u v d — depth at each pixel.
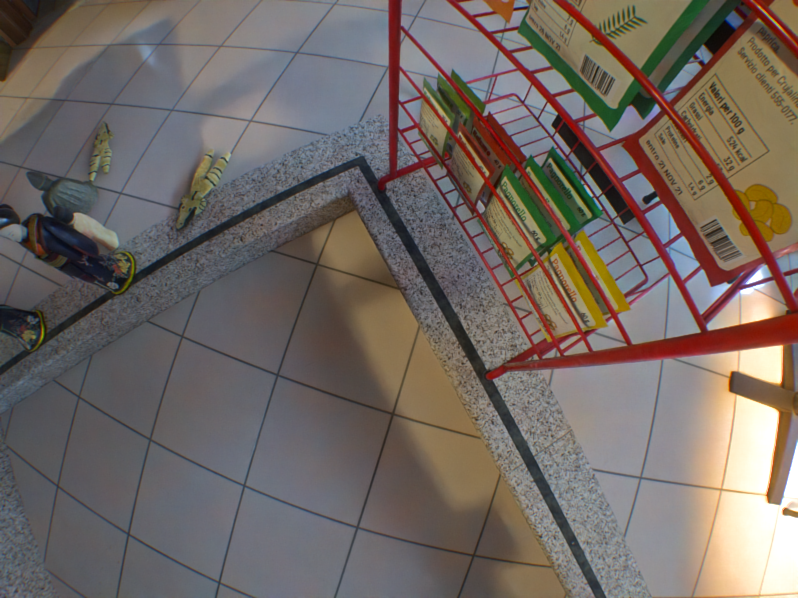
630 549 0.586
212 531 0.685
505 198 0.403
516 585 0.683
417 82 0.850
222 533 0.686
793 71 0.090
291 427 0.762
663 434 0.651
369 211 0.747
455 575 0.688
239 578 0.659
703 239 0.188
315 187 0.757
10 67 0.889
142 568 0.639
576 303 0.366
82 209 0.703
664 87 0.199
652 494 0.617
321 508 0.719
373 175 0.769
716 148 0.141
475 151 0.424
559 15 0.186
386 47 0.884
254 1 0.945
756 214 0.136
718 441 0.648
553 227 0.401
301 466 0.741
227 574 0.659
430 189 0.766
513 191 0.389
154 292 0.686
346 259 0.865
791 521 0.590
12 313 0.554
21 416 0.705
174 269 0.697
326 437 0.761
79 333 0.648
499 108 0.839
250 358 0.796
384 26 0.912
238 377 0.783
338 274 0.855
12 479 0.644
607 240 0.759
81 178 0.750
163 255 0.704
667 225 0.782
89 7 0.976
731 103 0.123
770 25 0.081
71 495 0.668
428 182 0.771
